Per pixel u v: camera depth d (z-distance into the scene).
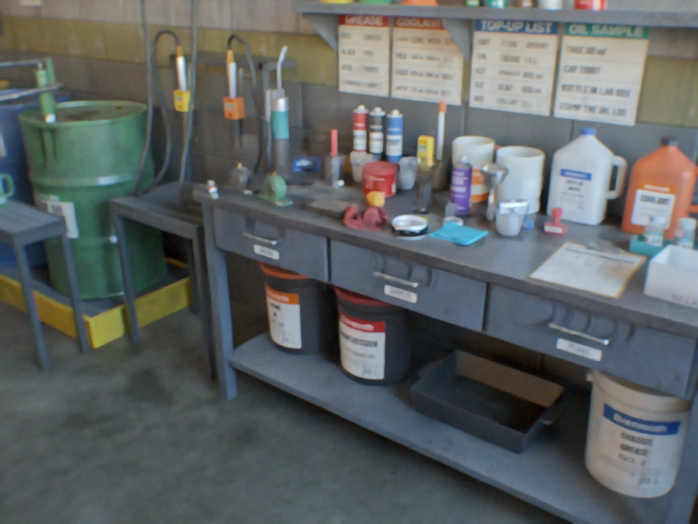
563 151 2.092
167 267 3.711
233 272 3.572
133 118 3.127
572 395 2.473
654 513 1.927
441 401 2.263
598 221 2.111
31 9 3.920
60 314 3.272
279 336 2.724
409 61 2.513
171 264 3.729
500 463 2.124
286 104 2.528
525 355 2.630
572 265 1.801
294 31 2.802
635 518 1.908
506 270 1.782
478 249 1.920
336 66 2.734
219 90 3.187
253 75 2.634
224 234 2.419
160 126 3.551
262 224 2.279
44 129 2.981
